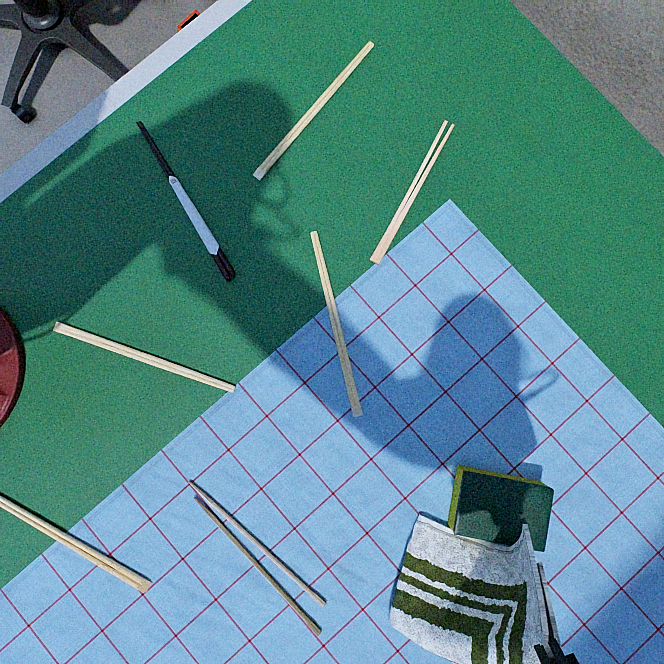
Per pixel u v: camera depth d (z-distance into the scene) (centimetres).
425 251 52.6
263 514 49.9
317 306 52.1
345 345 51.2
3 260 52.6
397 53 55.0
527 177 53.5
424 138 54.0
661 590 49.1
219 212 53.2
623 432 50.7
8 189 53.7
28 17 132.9
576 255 52.7
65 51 142.6
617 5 54.3
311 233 52.4
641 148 53.8
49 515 50.0
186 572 49.3
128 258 52.7
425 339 51.7
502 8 55.5
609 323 51.9
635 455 50.5
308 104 54.4
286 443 50.6
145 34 143.1
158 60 55.2
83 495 50.2
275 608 49.0
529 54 55.0
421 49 55.0
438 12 55.5
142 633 48.8
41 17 132.0
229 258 52.7
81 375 51.4
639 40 55.3
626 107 63.1
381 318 51.9
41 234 52.9
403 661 48.5
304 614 48.6
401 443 50.6
